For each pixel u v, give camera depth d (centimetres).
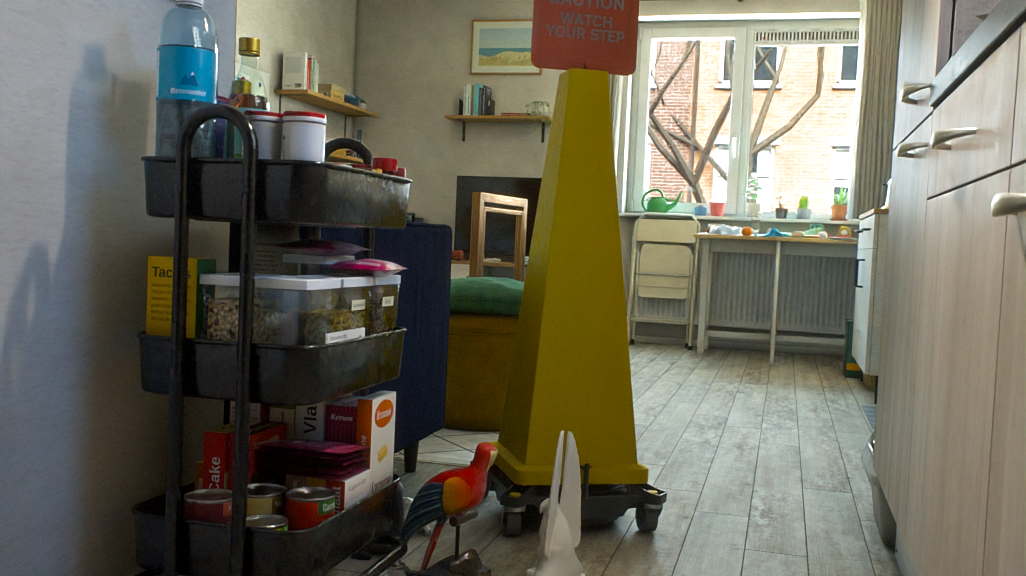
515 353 239.0
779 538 225.9
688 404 415.3
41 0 138.6
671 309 661.5
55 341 145.0
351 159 678.4
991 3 152.7
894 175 206.5
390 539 181.8
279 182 141.4
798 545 221.2
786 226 652.7
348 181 150.5
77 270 148.6
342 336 154.4
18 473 139.5
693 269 656.8
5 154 133.8
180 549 147.8
